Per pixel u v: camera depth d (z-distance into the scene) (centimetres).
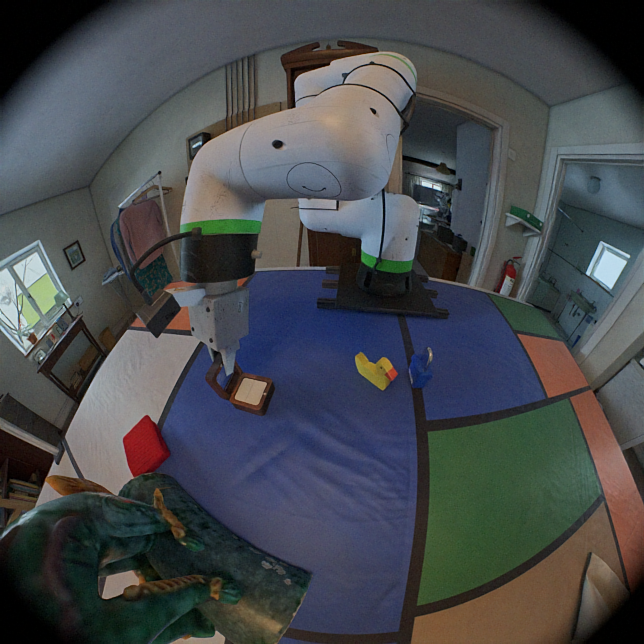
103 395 25.7
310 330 41.9
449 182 434.8
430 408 27.5
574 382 20.2
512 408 23.4
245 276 19.8
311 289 54.0
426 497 17.0
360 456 23.3
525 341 36.2
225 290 20.4
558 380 23.4
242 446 24.2
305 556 12.1
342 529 15.3
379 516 16.3
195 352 38.1
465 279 161.1
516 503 9.9
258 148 8.5
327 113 5.9
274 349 38.3
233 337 23.7
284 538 14.1
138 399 27.5
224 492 18.4
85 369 93.3
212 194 12.3
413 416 27.0
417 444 23.5
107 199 70.3
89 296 108.0
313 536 14.6
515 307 49.8
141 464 15.3
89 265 96.3
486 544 7.3
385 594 6.1
